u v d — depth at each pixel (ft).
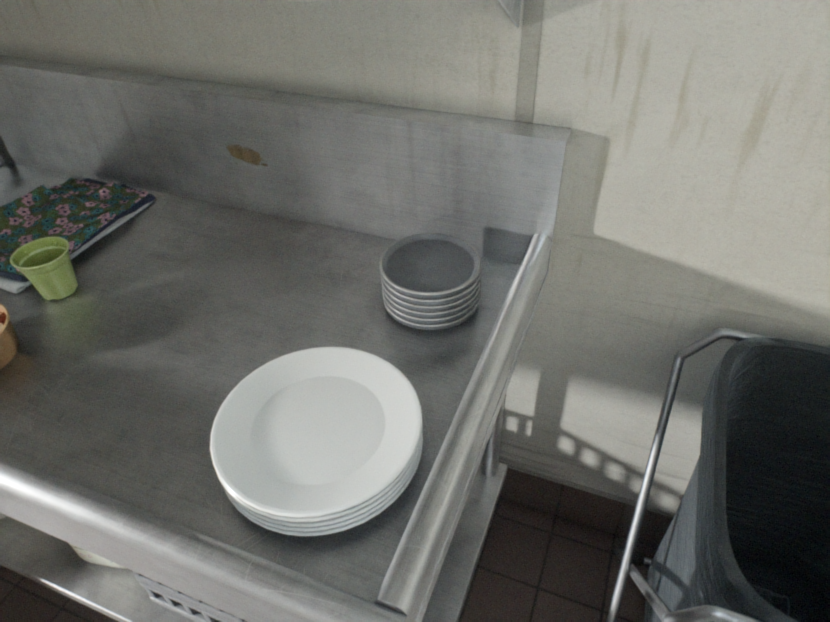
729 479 4.026
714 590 2.487
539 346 4.271
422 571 2.070
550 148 3.134
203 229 4.089
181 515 2.497
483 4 2.976
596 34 2.872
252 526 2.448
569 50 2.962
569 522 5.460
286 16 3.406
